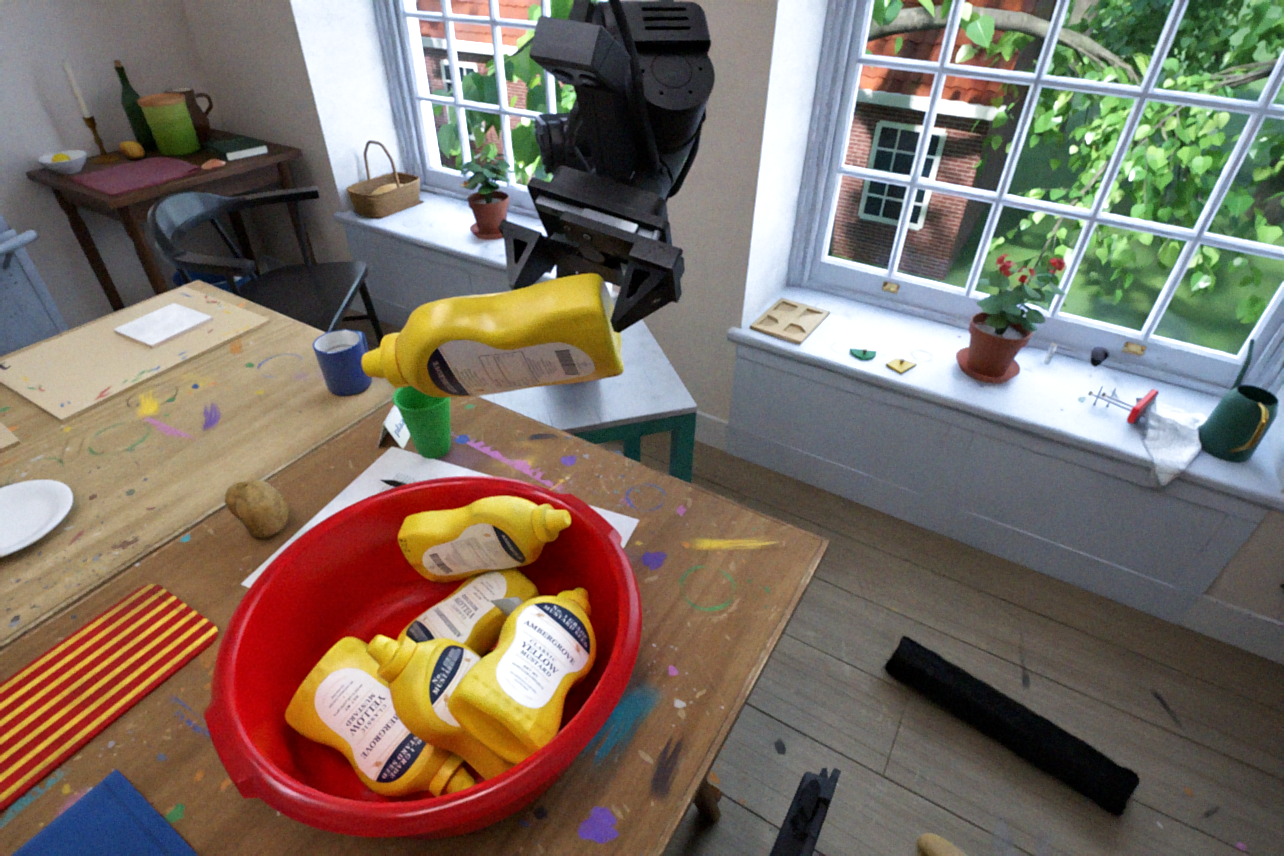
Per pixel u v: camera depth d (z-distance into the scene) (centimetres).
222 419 109.8
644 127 42.6
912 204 190.2
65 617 78.3
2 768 63.6
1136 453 151.3
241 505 85.0
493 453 103.8
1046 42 154.5
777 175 178.5
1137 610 171.6
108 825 59.8
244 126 271.6
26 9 214.6
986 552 187.3
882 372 176.9
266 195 210.5
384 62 258.7
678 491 97.6
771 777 137.2
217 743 53.0
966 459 176.5
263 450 103.6
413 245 250.7
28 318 179.6
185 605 79.6
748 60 154.5
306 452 103.6
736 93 160.0
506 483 77.6
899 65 172.8
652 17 41.7
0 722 67.3
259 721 58.5
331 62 240.6
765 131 161.9
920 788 135.6
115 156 240.0
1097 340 181.2
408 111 269.1
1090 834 128.5
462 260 240.5
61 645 74.7
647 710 70.6
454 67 250.2
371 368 49.2
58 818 60.2
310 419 110.1
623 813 62.3
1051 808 132.4
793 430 202.0
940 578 179.7
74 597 80.7
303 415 111.0
